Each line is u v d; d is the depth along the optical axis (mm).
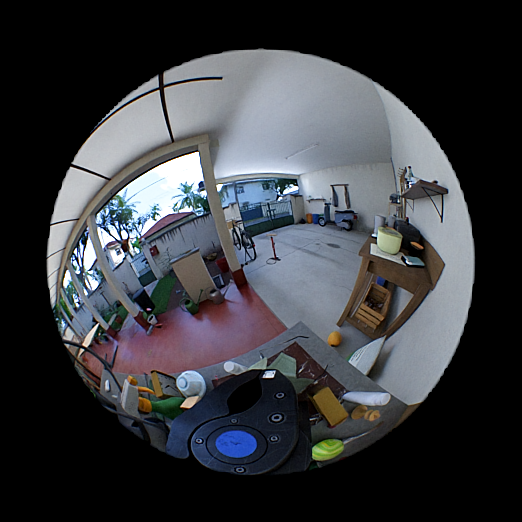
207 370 197
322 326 912
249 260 2707
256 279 1965
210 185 1144
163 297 1926
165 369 514
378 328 437
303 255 2344
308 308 1183
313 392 80
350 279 1332
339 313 960
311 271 1794
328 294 1262
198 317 1359
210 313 1416
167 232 2811
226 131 776
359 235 2656
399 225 301
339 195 3141
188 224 3136
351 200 2782
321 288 1396
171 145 533
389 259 317
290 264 2148
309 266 1935
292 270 1958
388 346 215
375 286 660
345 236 2797
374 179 1480
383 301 557
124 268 1990
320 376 141
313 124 618
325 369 146
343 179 2567
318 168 3056
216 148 1035
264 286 1752
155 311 1490
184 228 3107
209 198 1213
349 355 463
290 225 5275
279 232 4430
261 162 2441
